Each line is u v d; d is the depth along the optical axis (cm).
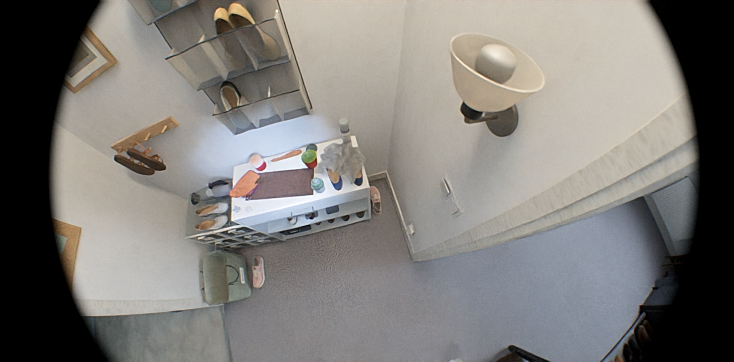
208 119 77.1
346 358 120.7
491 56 21.8
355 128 116.6
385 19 63.9
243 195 99.5
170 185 104.9
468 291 142.6
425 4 49.1
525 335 121.9
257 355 117.2
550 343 115.4
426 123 74.8
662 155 10.9
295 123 98.9
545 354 111.6
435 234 94.0
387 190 183.3
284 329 128.8
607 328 111.0
